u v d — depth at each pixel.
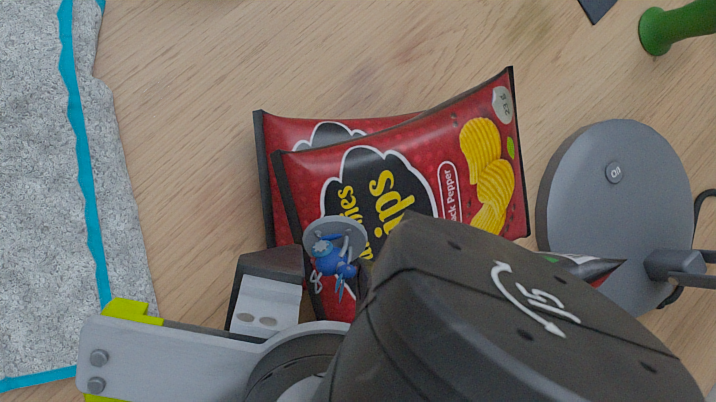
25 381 0.323
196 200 0.373
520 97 0.477
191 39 0.372
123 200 0.346
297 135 0.358
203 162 0.375
